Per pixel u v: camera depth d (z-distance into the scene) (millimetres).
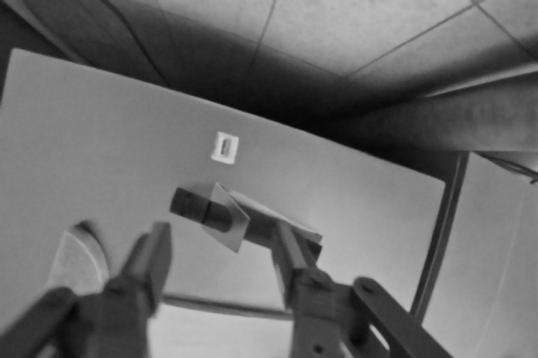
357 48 376
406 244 390
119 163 277
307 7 313
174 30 477
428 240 402
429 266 446
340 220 355
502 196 446
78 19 499
